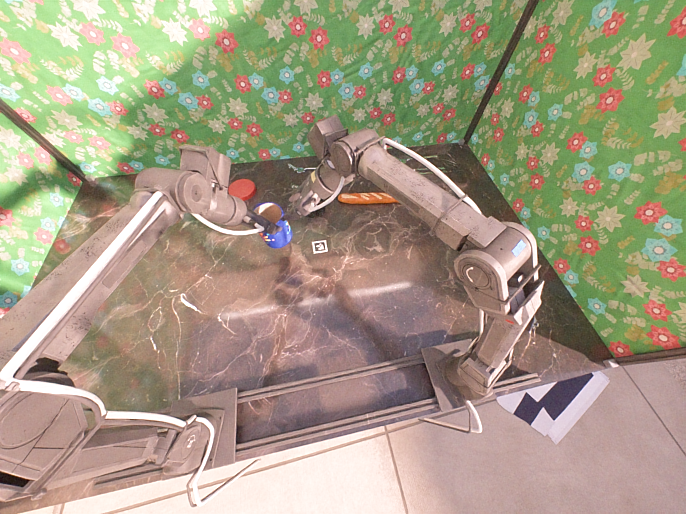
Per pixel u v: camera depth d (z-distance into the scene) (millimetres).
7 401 174
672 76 469
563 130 684
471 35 752
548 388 1380
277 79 752
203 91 741
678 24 451
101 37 599
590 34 587
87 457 253
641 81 513
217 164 412
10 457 178
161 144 850
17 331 199
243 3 599
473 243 299
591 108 610
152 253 750
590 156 628
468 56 801
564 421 1302
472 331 665
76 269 240
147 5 570
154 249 758
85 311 235
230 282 712
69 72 642
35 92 662
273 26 646
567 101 662
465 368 453
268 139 912
